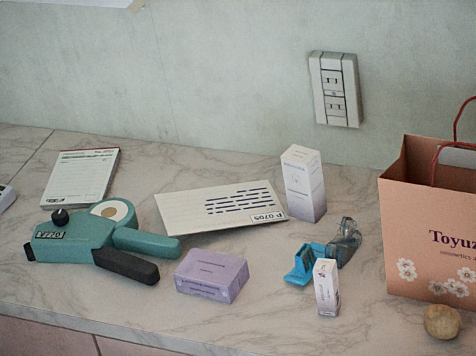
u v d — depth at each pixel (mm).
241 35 1680
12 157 1912
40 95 1929
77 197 1767
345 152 1741
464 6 1501
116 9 1744
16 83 1934
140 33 1755
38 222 1750
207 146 1848
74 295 1596
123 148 1884
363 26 1585
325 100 1663
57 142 1929
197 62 1746
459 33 1530
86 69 1848
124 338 1543
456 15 1514
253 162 1796
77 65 1851
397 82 1621
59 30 1818
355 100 1643
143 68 1798
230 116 1788
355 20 1584
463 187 1463
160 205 1682
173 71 1777
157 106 1837
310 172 1595
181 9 1694
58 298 1595
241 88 1744
